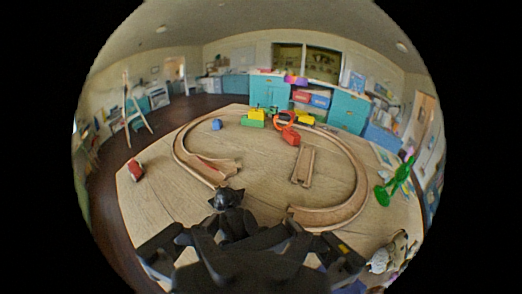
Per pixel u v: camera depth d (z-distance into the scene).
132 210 0.129
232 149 0.334
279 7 1.084
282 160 0.306
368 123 1.045
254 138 0.387
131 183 0.183
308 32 2.071
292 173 0.268
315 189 0.229
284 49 3.428
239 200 0.172
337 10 0.563
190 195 0.202
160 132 1.562
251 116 0.437
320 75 3.430
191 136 0.388
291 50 3.340
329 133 0.437
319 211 0.177
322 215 0.173
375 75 1.721
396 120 1.492
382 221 0.126
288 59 3.593
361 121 1.116
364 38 0.997
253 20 1.836
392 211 0.133
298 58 3.431
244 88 3.808
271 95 1.591
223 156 0.307
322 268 0.095
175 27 1.224
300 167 0.275
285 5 0.968
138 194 0.167
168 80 5.367
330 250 0.053
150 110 3.091
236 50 3.430
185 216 0.164
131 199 0.148
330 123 1.384
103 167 0.647
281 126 0.474
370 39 0.851
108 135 1.489
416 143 1.105
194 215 0.170
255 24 2.113
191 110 2.452
